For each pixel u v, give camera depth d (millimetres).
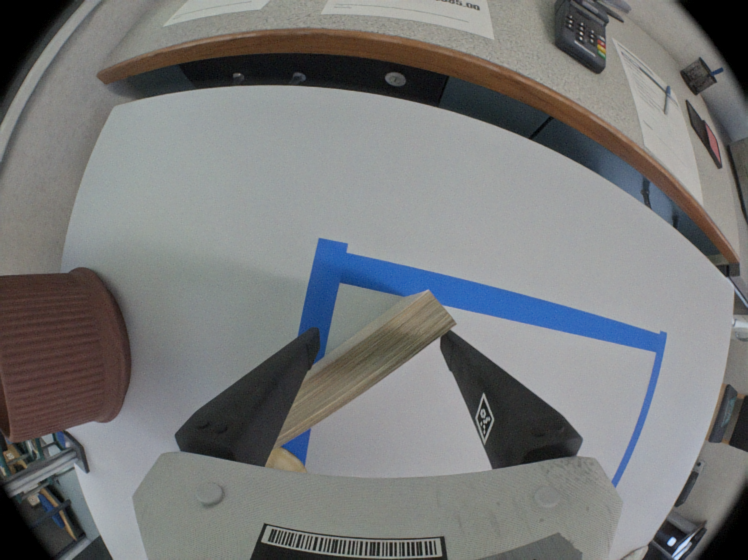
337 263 242
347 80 326
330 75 318
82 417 154
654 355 247
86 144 291
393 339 135
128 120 241
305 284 241
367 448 239
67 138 235
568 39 195
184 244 239
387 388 240
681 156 222
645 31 236
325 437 238
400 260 243
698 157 225
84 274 202
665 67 232
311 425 134
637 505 242
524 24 220
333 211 243
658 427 246
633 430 245
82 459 216
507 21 219
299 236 242
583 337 245
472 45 216
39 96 122
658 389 247
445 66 237
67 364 136
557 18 206
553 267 246
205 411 68
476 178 246
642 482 243
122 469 230
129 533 224
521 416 68
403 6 215
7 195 137
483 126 248
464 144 247
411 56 234
